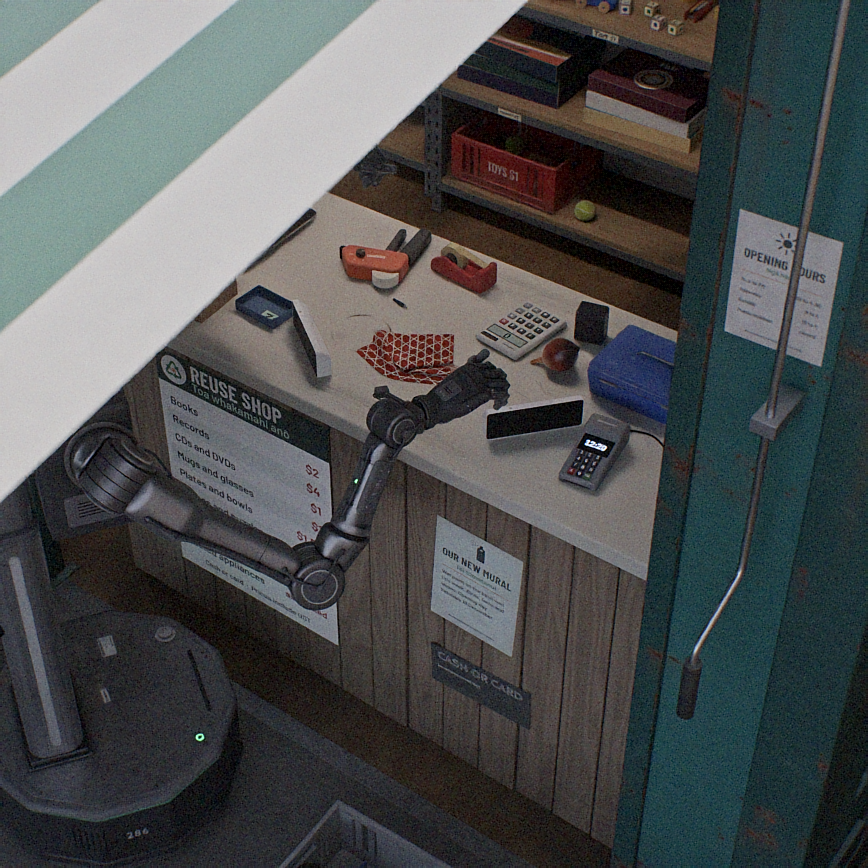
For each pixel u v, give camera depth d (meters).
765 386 2.389
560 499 3.127
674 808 3.086
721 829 3.028
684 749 2.970
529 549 3.235
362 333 3.552
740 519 2.567
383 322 3.579
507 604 3.360
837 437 2.328
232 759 3.676
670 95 4.783
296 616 3.930
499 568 3.312
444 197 5.511
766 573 2.594
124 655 3.759
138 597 4.250
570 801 3.605
